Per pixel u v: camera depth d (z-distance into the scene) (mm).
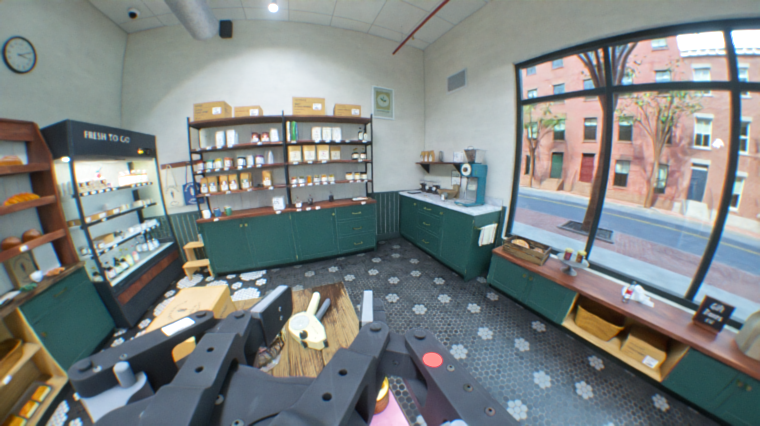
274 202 2096
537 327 1222
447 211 2162
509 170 1847
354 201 2522
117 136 854
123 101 1062
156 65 1173
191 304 416
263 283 1927
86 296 509
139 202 1290
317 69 2168
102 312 618
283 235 2187
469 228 1869
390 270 2328
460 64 2138
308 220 2291
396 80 2697
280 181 2339
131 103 1135
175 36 1170
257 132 1859
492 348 1126
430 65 2681
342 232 2535
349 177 2491
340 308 657
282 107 2119
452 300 1722
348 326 571
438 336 1306
